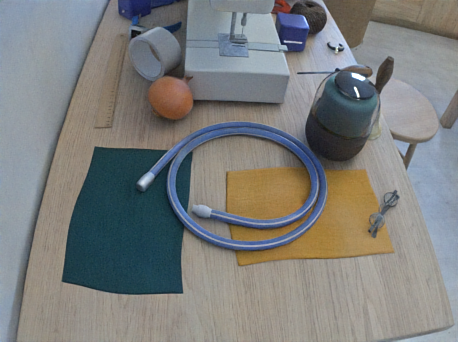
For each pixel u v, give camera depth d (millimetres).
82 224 517
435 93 2097
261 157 621
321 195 569
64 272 470
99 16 892
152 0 928
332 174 611
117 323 438
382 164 638
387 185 609
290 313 466
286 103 710
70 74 701
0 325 394
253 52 676
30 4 458
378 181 613
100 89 694
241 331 447
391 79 1330
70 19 658
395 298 485
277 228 542
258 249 510
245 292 480
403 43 2440
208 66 637
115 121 645
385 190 602
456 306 1253
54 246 492
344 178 609
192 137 620
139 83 711
